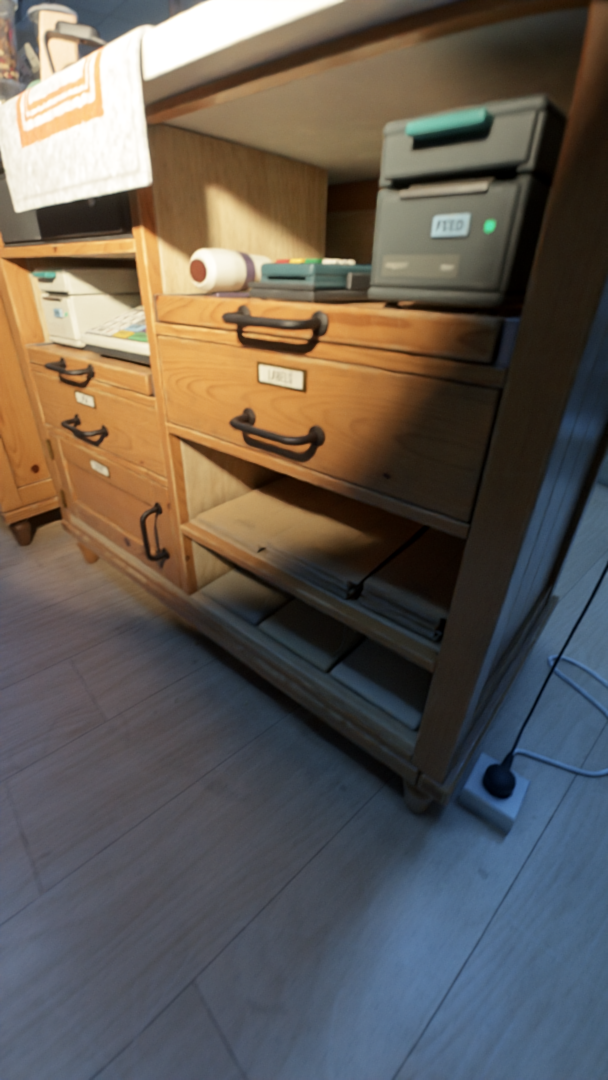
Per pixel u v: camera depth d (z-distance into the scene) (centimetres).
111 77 39.0
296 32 30.1
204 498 73.9
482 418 34.4
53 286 77.9
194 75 37.1
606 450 67.8
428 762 53.7
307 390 44.6
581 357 28.7
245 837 59.5
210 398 54.9
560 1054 42.3
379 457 42.0
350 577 55.2
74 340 80.3
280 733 73.4
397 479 41.6
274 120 47.9
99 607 99.9
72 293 75.8
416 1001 46.0
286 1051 42.7
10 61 81.7
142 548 84.6
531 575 57.8
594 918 52.2
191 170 53.3
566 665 87.0
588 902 53.6
